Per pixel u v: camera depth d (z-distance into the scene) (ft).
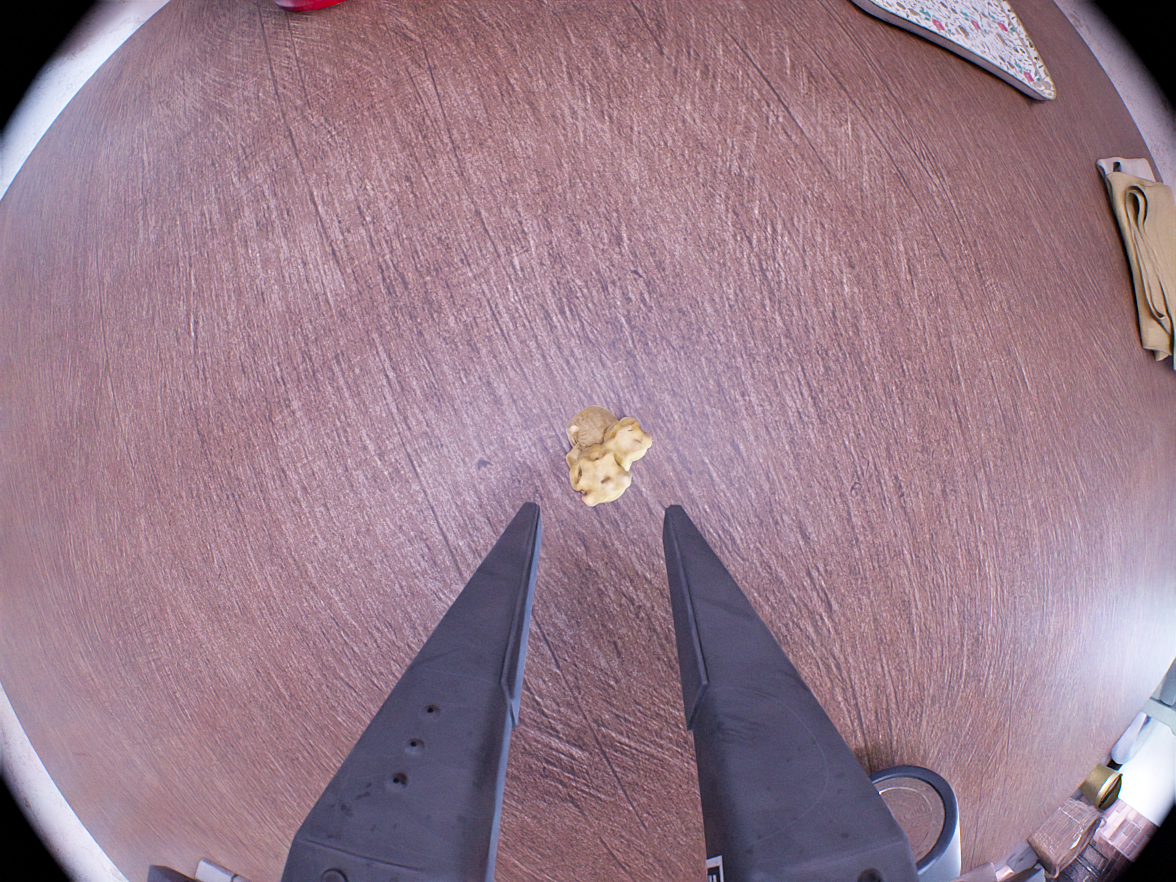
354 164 0.675
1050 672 0.788
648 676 0.741
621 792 0.756
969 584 0.755
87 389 0.673
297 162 0.669
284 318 0.688
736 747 0.234
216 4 0.606
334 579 0.717
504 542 0.415
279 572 0.713
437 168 0.681
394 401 0.703
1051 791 0.838
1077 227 0.719
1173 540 0.800
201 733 0.729
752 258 0.706
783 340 0.715
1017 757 0.804
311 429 0.701
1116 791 3.391
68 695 0.713
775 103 0.688
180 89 0.631
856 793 0.193
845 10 0.672
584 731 0.744
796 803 0.195
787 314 0.713
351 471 0.707
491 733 0.249
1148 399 0.757
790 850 0.169
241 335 0.686
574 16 0.666
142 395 0.683
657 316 0.707
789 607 0.741
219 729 0.729
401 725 0.239
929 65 0.685
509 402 0.709
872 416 0.727
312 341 0.693
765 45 0.679
